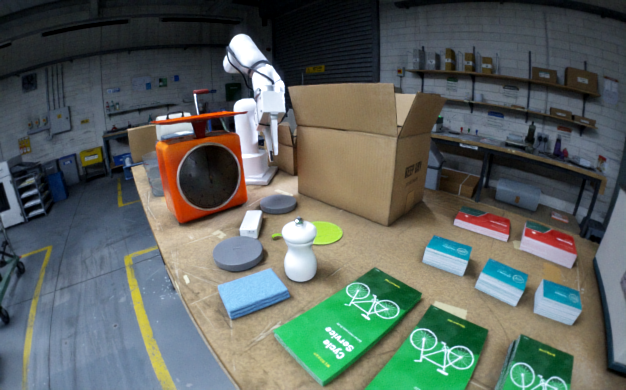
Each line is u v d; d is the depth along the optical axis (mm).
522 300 299
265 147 1080
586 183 1660
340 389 221
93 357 833
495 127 2444
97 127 4007
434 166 2025
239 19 3863
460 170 2956
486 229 504
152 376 849
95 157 3871
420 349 248
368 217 607
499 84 2245
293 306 351
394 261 447
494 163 2570
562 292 248
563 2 1144
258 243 484
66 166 3504
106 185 3596
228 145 623
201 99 5534
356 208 627
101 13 3172
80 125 3718
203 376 914
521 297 306
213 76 5547
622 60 886
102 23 2323
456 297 340
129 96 4326
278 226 586
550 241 386
